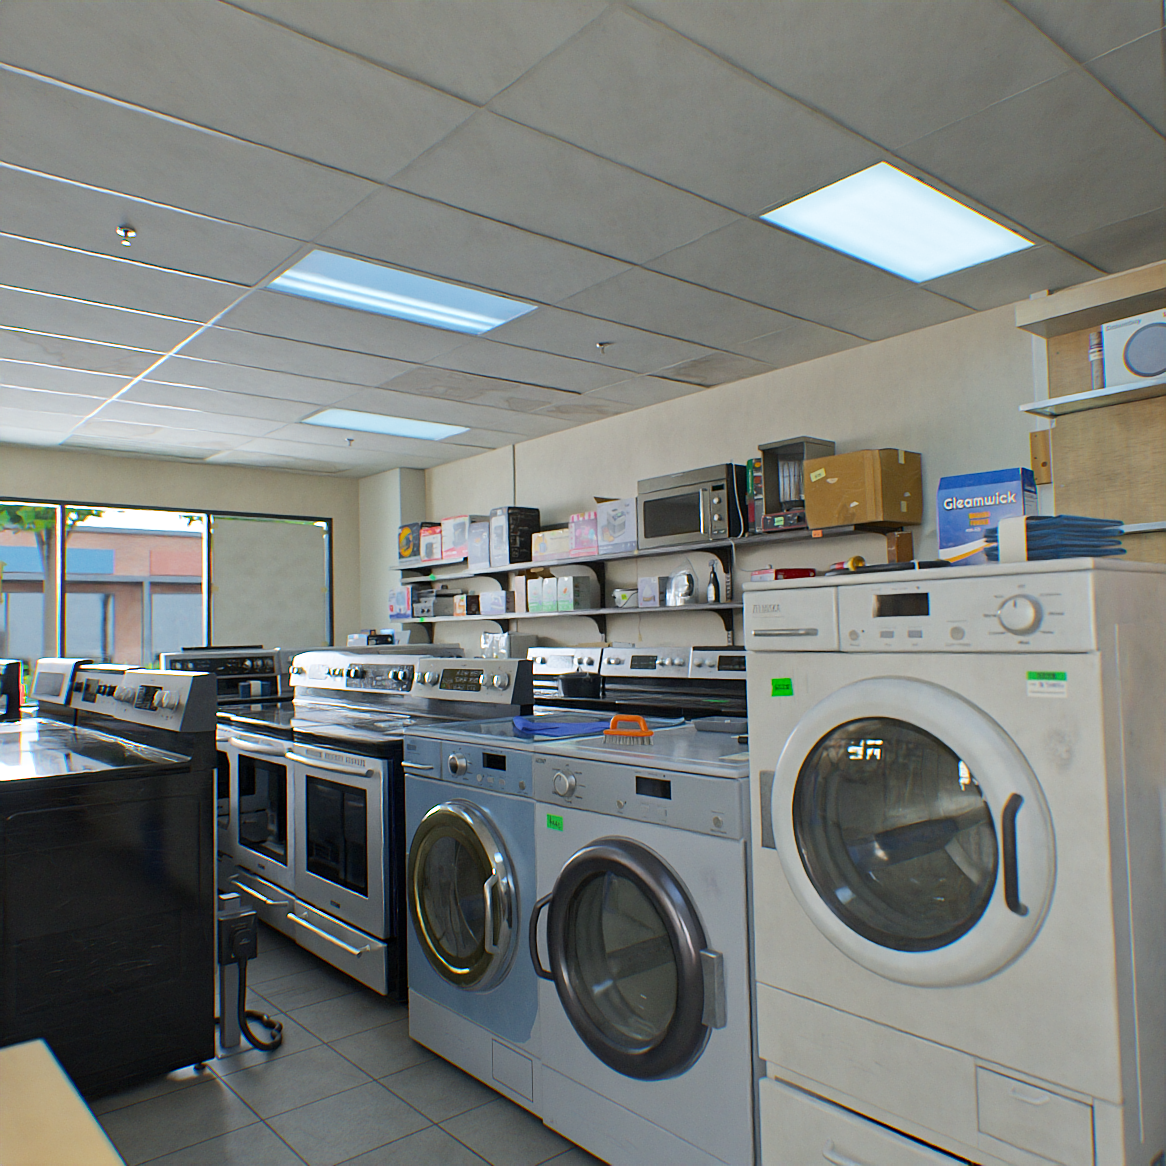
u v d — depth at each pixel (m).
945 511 2.139
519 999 2.498
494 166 3.183
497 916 2.492
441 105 2.809
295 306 4.480
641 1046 2.080
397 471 8.793
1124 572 1.492
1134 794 1.467
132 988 2.671
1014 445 4.635
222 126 2.896
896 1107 1.660
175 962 2.748
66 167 3.123
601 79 2.694
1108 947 1.395
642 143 3.053
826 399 5.482
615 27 2.464
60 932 2.564
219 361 5.328
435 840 2.749
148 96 2.728
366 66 2.604
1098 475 4.236
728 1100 1.933
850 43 2.555
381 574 9.004
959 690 1.579
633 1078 2.106
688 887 2.026
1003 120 2.963
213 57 2.552
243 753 4.286
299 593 8.990
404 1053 2.876
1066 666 1.446
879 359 5.218
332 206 3.450
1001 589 1.520
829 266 4.132
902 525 4.971
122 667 3.503
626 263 4.040
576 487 7.216
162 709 2.964
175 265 3.959
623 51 2.566
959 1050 1.574
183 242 3.733
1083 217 3.690
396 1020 3.124
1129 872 1.440
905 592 1.652
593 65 2.627
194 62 2.572
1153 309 4.036
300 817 3.741
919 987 1.627
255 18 2.393
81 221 3.526
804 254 3.993
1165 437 4.032
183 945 2.764
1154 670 1.546
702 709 4.390
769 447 5.278
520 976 2.496
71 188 3.269
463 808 2.656
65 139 2.950
